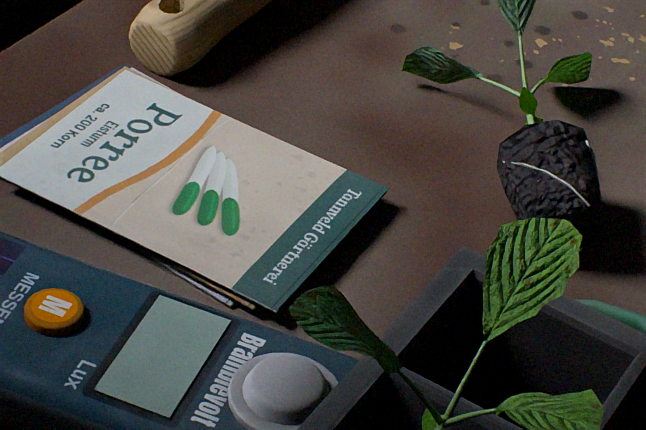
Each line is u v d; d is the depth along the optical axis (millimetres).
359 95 638
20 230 552
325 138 613
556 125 577
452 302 472
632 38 695
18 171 564
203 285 539
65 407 465
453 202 593
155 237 545
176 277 543
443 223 583
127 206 554
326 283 550
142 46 626
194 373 476
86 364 474
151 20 617
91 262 544
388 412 449
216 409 467
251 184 572
